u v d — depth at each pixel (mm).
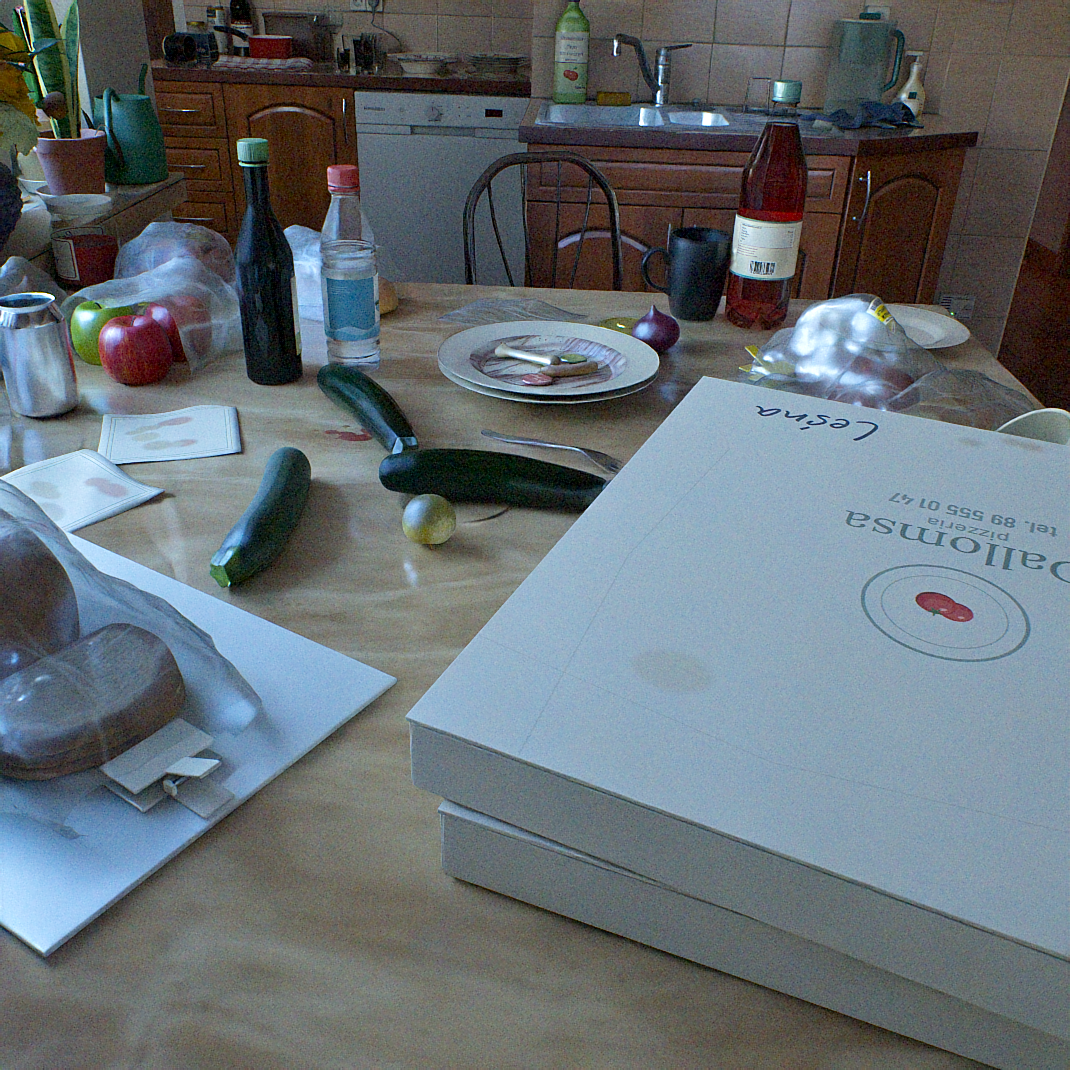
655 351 1266
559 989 483
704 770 474
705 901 475
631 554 622
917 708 508
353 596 772
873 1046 462
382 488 929
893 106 2712
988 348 3344
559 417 1087
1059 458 720
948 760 479
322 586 783
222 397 1106
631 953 501
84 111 1726
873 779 469
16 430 1015
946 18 2888
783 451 729
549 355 1168
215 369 1179
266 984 480
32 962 486
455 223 3660
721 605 579
